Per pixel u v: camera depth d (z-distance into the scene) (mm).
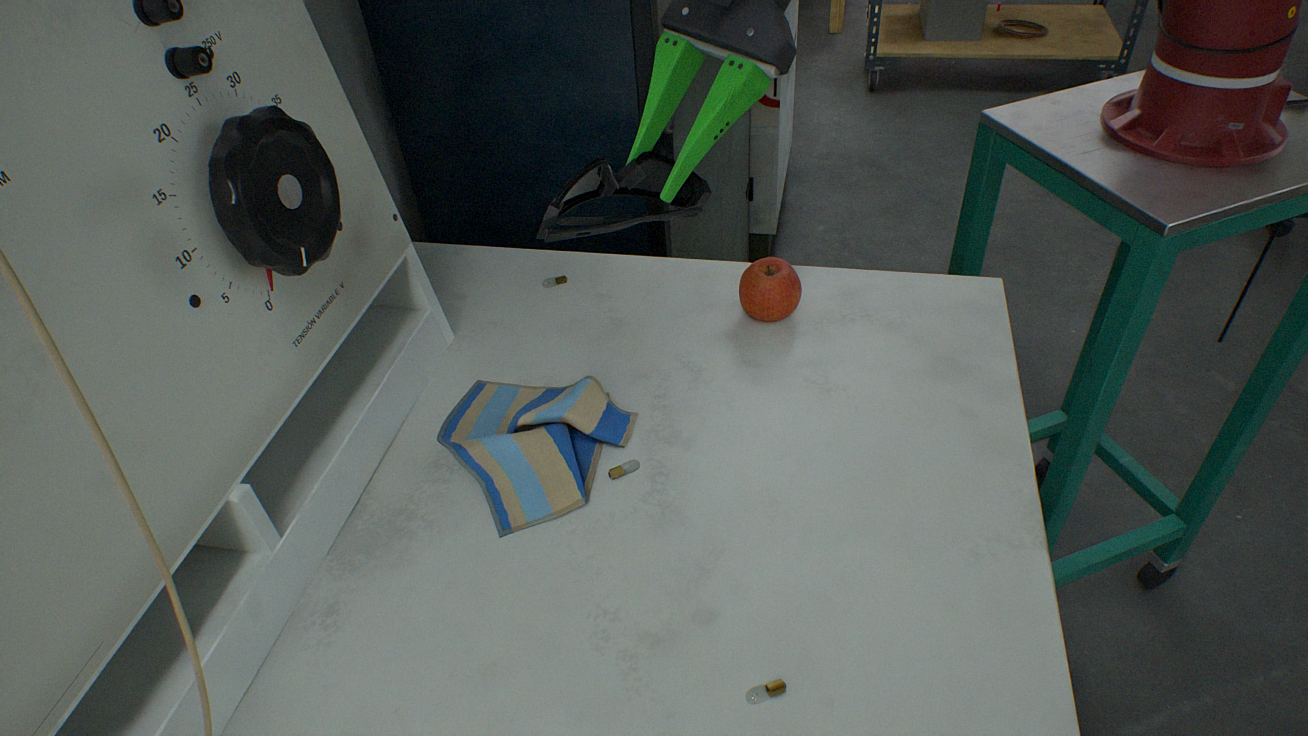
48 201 460
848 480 702
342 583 658
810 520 674
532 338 870
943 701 557
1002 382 777
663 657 593
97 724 531
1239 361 2069
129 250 508
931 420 747
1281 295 2246
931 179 2807
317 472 680
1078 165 1024
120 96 504
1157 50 1022
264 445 614
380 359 783
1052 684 561
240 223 552
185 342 547
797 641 596
